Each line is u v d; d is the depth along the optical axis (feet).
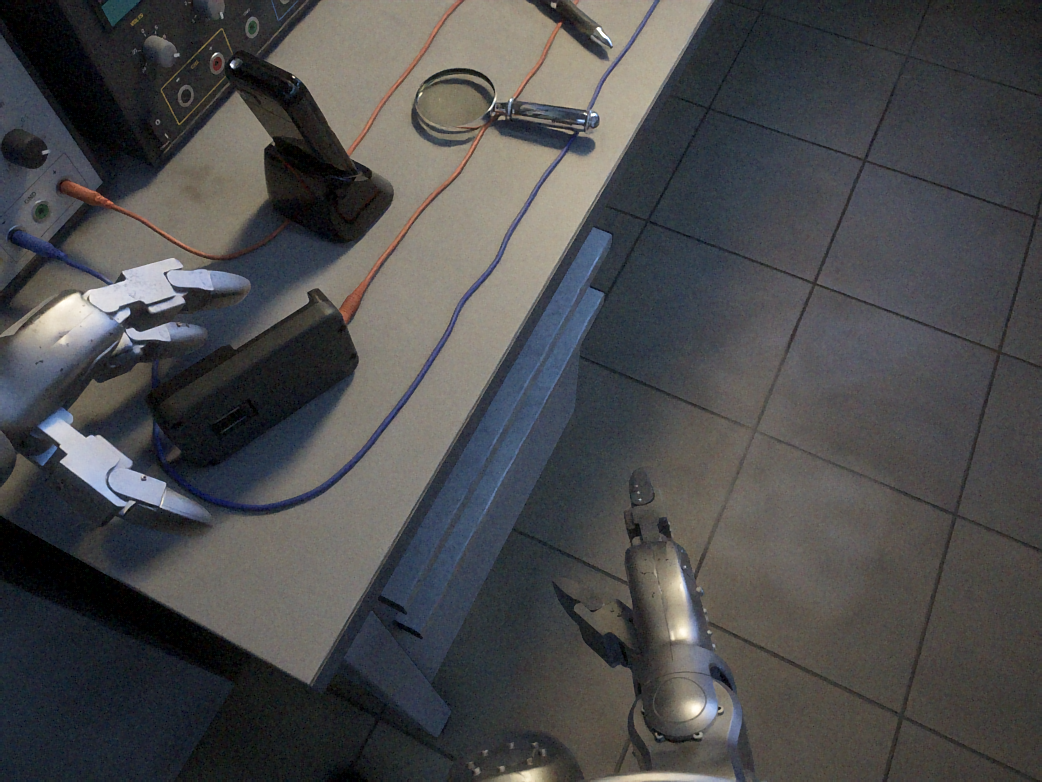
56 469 1.297
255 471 1.656
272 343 1.526
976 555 4.156
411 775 3.711
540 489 4.342
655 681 1.375
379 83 2.166
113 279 1.880
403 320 1.821
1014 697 3.842
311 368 1.635
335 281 1.871
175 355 1.698
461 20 2.277
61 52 1.753
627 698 3.854
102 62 1.748
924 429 4.483
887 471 4.371
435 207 1.969
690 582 1.551
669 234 5.121
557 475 4.378
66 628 2.394
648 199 5.254
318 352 1.612
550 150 2.050
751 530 4.227
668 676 1.370
